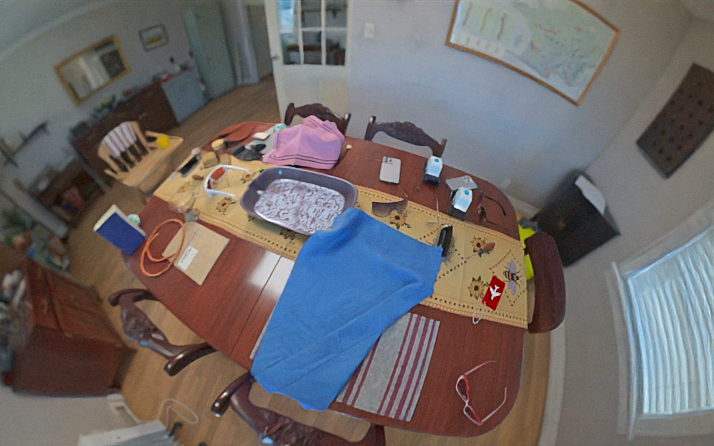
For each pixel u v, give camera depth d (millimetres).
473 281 540
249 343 417
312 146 757
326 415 838
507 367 394
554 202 1179
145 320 358
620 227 695
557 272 469
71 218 1157
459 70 1065
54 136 766
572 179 1010
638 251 528
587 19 358
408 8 832
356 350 422
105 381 514
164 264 499
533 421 717
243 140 874
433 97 1312
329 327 455
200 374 860
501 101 1099
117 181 1760
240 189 688
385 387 381
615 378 410
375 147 862
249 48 2809
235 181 710
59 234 1102
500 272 558
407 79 1269
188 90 2407
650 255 434
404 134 863
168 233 563
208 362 914
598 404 423
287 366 390
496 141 1364
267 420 283
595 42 423
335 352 419
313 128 799
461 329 463
